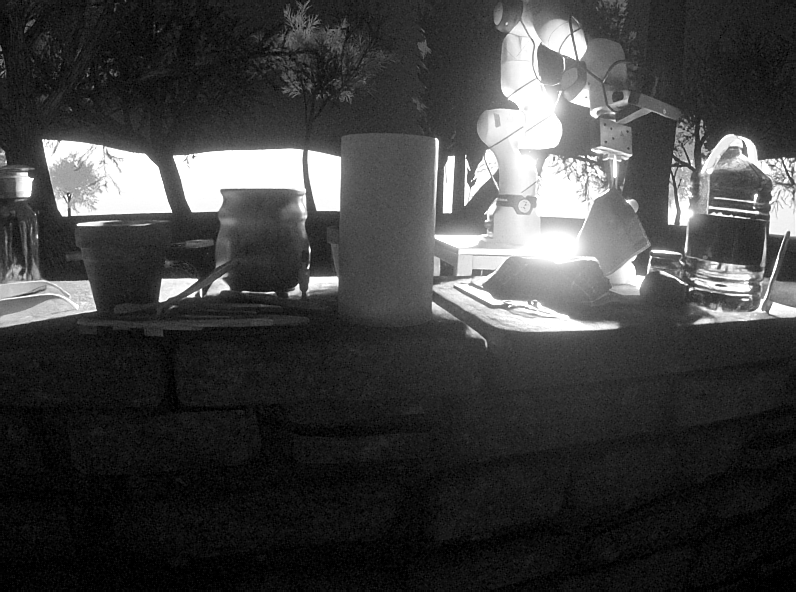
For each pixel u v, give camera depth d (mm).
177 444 588
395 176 612
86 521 589
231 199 745
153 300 664
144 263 631
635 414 721
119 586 616
